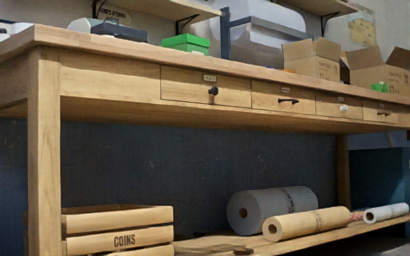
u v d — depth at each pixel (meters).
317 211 2.413
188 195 2.539
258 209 2.365
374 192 3.470
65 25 2.108
